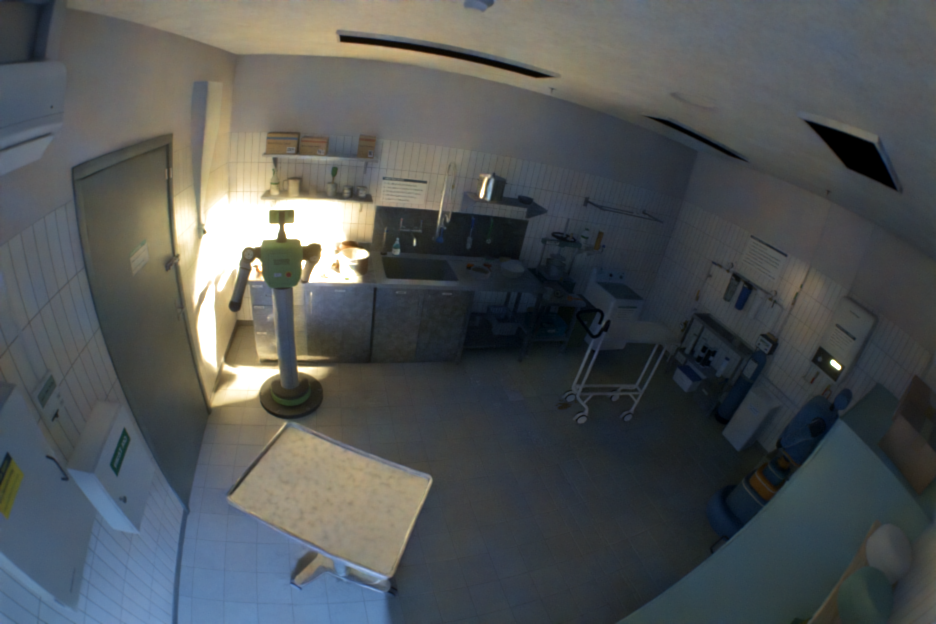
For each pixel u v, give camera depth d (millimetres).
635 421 3419
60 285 788
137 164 1261
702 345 3919
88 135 816
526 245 4074
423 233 3667
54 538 445
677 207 4414
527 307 4509
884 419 782
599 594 1838
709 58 809
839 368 2185
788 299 3009
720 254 3867
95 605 571
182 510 1669
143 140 1264
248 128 2678
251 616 1339
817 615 328
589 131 3582
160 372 1672
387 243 3611
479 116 3229
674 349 4553
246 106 2576
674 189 4257
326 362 3370
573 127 3517
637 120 3205
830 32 324
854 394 2205
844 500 678
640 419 3456
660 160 3986
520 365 3943
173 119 1539
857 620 254
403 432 2849
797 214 2852
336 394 3053
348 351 3303
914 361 1613
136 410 1323
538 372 3888
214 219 2596
